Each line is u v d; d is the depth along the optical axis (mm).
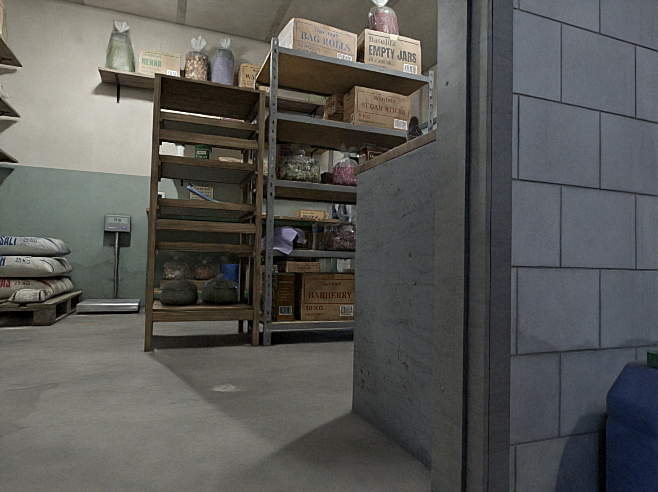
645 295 866
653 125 888
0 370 1716
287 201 4729
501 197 738
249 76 4323
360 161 2725
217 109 2641
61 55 3992
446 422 805
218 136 2287
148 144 4240
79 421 1202
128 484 872
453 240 804
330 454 1032
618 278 840
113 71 3870
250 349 2246
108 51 4133
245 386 1578
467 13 777
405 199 1104
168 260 4280
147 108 4245
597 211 824
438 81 865
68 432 1124
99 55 4105
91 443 1061
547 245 776
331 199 2983
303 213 4502
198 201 2271
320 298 2510
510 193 745
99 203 4075
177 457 997
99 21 4112
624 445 693
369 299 1274
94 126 4075
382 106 2670
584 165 814
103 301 3748
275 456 1014
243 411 1314
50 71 3957
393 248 1153
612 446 715
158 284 4242
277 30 4450
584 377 801
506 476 727
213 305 2400
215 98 2462
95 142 4075
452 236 807
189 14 4194
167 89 2347
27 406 1311
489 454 716
